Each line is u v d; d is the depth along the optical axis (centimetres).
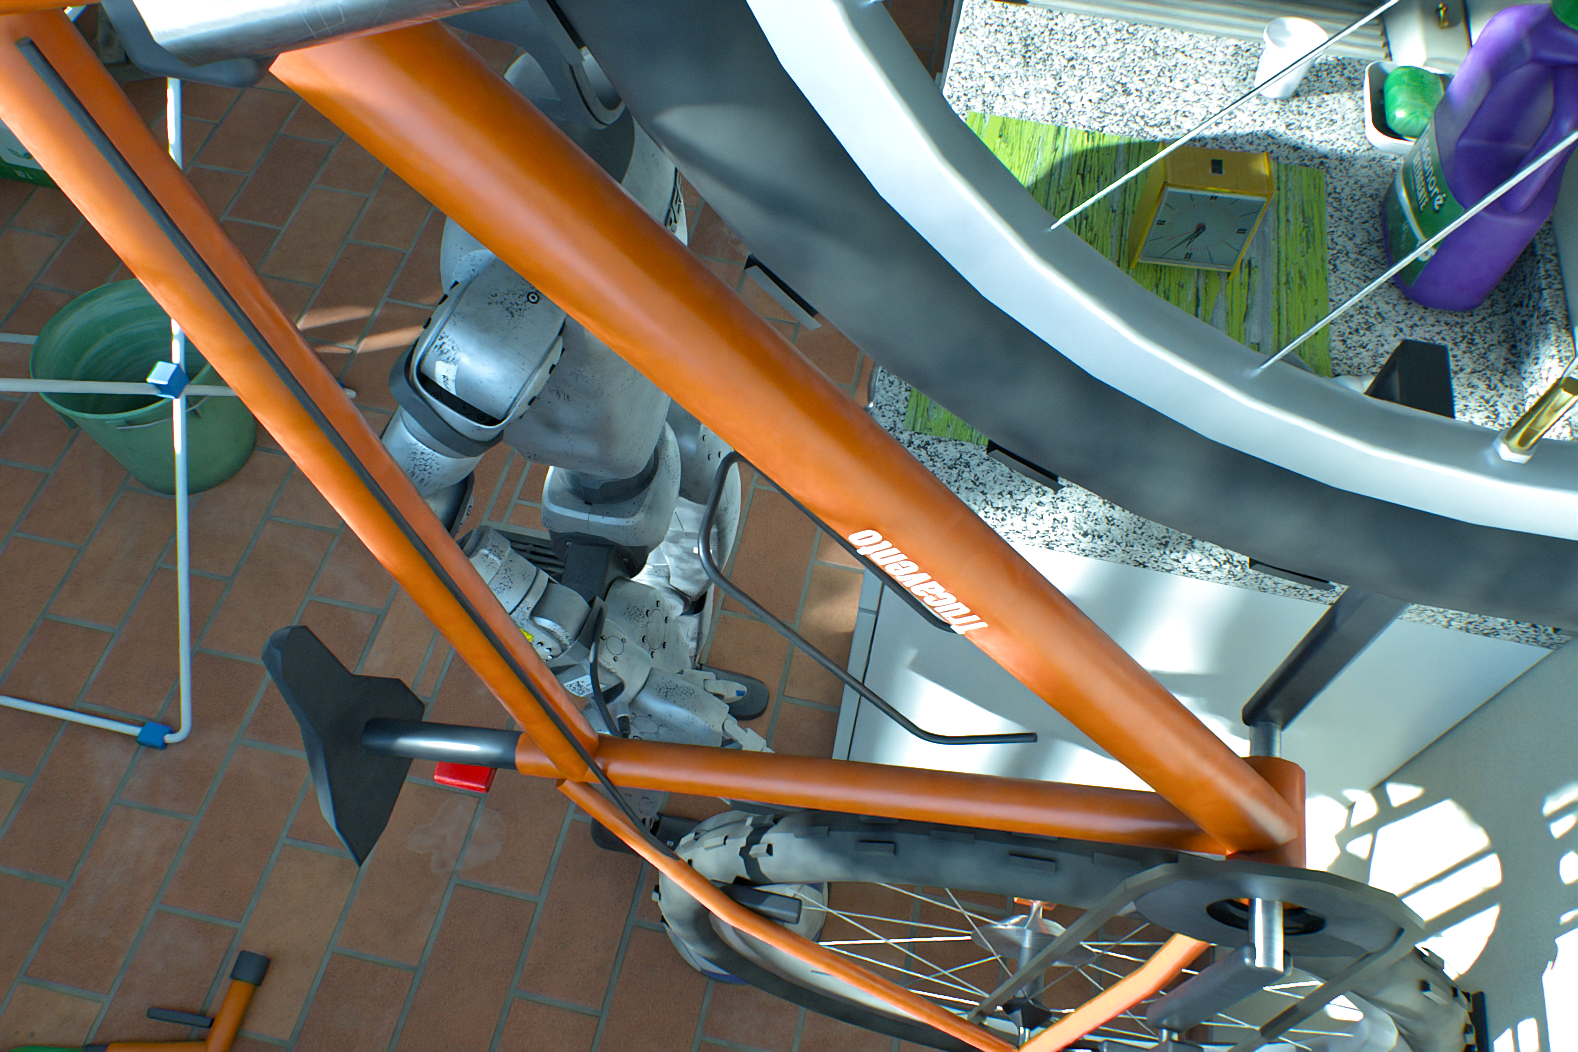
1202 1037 153.2
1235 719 113.7
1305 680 63.2
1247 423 35.6
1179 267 108.8
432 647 185.4
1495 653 95.0
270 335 44.7
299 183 238.2
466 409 80.0
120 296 189.6
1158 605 99.8
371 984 158.7
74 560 191.5
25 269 223.8
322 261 227.2
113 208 38.6
